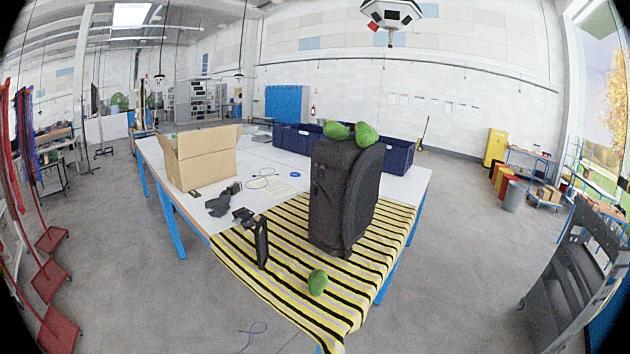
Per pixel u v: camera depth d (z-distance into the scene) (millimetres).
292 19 8490
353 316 456
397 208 1049
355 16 6820
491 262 1576
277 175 1384
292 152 1951
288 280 568
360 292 538
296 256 678
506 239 1903
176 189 1038
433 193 3292
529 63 3699
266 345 936
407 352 880
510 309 951
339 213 617
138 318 794
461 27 4798
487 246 1841
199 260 1546
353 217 595
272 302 534
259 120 10818
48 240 727
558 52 2769
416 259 1777
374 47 6815
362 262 668
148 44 12176
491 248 1794
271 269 609
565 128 3134
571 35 1918
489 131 5091
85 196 1899
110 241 1361
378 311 1239
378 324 1128
